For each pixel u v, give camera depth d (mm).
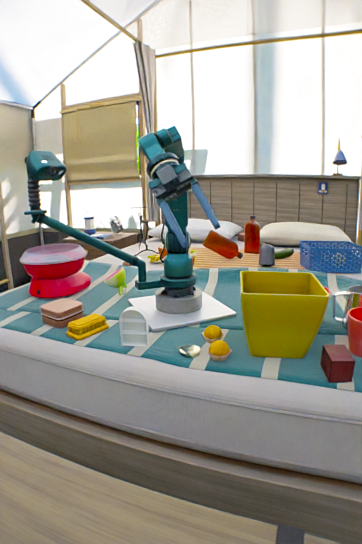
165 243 998
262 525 456
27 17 1999
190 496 740
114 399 788
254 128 2404
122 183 2919
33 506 492
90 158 2876
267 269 1326
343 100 2123
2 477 547
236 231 2334
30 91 2842
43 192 3282
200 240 2229
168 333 905
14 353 888
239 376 692
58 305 977
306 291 847
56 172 787
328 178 2212
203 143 2579
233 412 673
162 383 725
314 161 2303
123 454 785
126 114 2670
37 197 828
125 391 768
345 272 1440
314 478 656
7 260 2713
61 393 858
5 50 2193
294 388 641
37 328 943
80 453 849
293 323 702
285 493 639
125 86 2686
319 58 2109
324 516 617
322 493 607
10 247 3043
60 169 794
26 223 3210
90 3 1645
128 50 2593
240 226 2535
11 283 2773
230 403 668
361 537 597
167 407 733
